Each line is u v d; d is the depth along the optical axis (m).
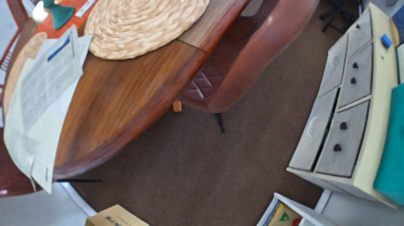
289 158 0.970
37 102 0.289
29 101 0.285
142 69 0.296
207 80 0.593
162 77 0.290
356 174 0.367
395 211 0.326
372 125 0.395
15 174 0.348
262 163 0.970
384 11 0.790
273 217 0.792
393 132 0.348
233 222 0.889
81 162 0.257
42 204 0.555
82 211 0.808
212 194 0.935
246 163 0.973
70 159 0.257
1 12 0.473
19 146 0.261
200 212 0.909
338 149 0.510
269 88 1.078
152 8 0.326
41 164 0.253
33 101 0.288
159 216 0.903
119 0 0.344
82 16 0.349
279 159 0.972
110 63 0.303
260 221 0.850
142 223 0.867
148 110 0.277
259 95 1.068
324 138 0.883
